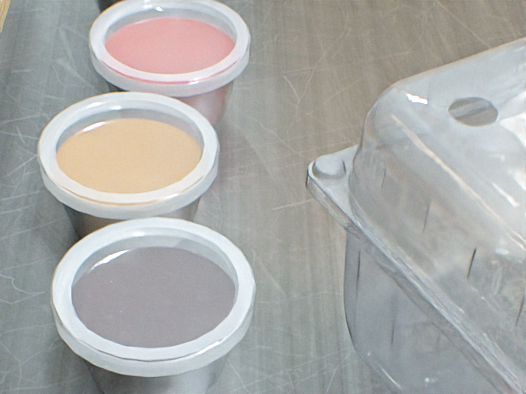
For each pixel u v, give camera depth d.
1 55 0.500
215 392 0.375
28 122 0.469
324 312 0.401
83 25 0.519
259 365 0.383
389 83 0.497
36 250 0.417
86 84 0.488
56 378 0.376
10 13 0.523
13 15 0.522
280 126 0.473
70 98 0.481
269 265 0.417
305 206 0.439
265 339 0.392
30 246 0.419
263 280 0.411
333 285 0.411
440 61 0.510
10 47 0.505
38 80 0.489
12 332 0.390
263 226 0.431
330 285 0.411
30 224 0.427
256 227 0.430
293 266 0.417
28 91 0.483
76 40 0.510
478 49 0.517
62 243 0.420
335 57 0.509
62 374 0.378
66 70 0.494
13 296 0.401
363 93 0.491
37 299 0.401
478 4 0.543
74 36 0.512
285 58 0.507
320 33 0.521
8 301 0.399
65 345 0.386
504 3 0.545
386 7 0.538
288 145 0.465
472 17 0.535
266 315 0.399
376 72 0.502
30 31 0.514
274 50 0.511
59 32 0.514
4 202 0.435
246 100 0.484
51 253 0.417
